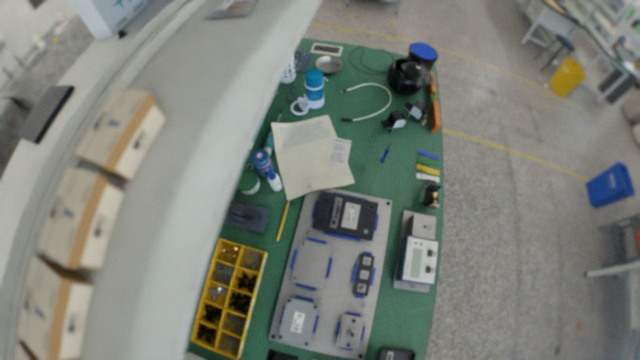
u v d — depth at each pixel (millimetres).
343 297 573
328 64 924
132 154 231
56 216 164
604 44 1413
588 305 1102
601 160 1685
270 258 625
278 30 350
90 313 172
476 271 1309
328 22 2371
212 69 312
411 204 687
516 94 1992
